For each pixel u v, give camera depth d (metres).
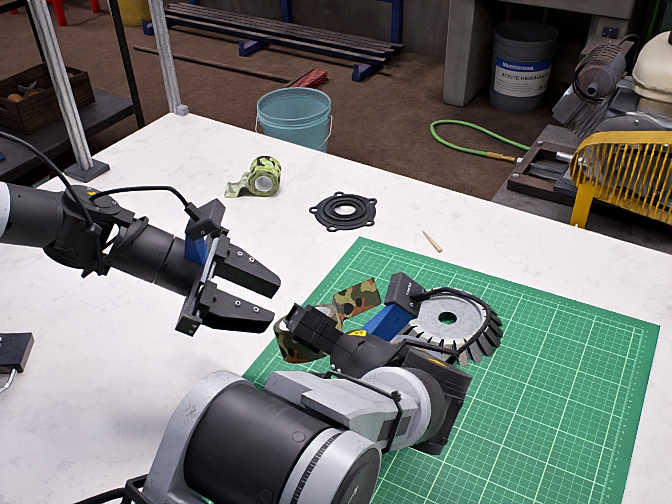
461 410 0.779
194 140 1.330
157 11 1.288
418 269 0.986
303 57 3.862
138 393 0.817
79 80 2.799
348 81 3.576
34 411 0.799
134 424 0.780
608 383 0.804
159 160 1.270
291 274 0.989
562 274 0.972
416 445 0.524
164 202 1.154
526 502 0.684
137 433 0.770
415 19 3.743
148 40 4.155
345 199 1.133
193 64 3.826
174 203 1.151
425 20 3.714
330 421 0.335
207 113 3.319
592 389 0.798
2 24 4.475
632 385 0.801
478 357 0.838
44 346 0.885
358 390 0.398
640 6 2.831
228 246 0.748
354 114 3.263
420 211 1.110
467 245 1.033
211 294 0.688
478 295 0.936
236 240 1.060
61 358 0.867
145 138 1.342
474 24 3.049
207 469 0.308
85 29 4.349
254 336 0.889
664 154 1.260
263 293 0.766
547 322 0.890
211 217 0.650
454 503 0.685
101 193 0.657
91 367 0.853
